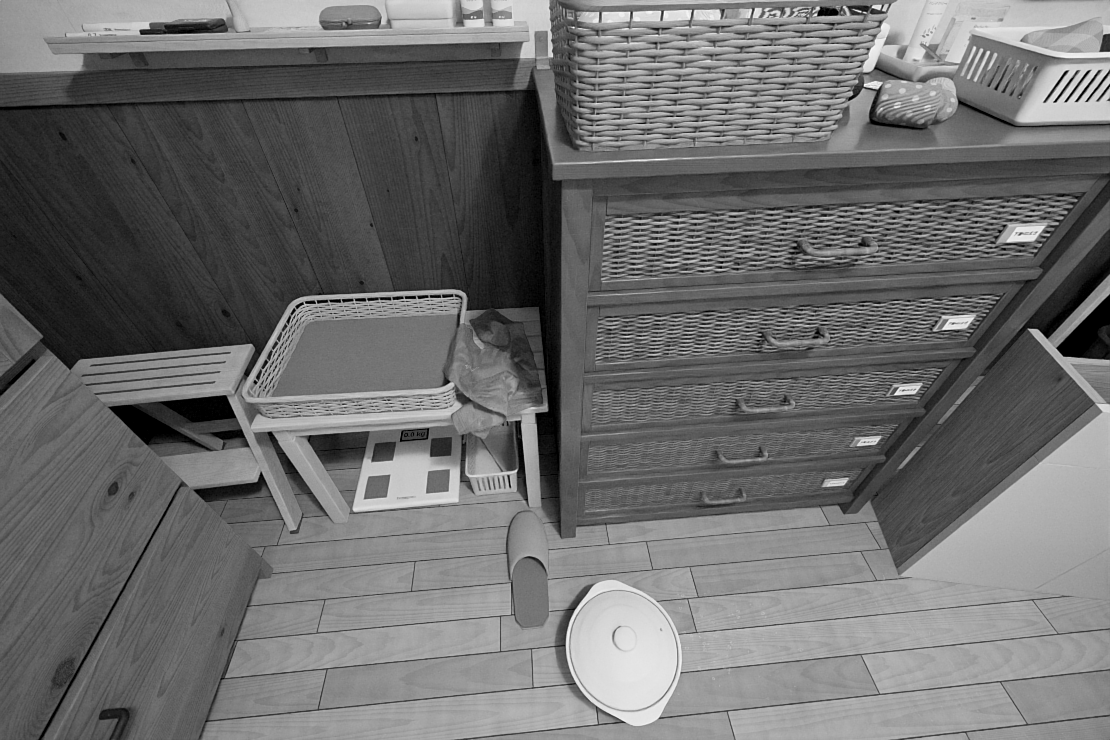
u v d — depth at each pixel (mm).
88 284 1130
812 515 1289
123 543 743
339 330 1186
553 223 928
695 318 784
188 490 889
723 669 1031
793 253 711
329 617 1113
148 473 800
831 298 768
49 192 977
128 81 848
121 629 730
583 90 527
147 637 776
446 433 1465
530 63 881
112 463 733
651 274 710
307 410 975
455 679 1022
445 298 1199
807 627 1090
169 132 919
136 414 1444
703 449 1049
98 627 693
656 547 1228
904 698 991
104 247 1069
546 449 1452
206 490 1359
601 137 561
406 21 766
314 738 951
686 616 1109
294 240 1096
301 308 1228
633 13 523
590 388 870
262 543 1244
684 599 1136
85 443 691
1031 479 860
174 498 874
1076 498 881
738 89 538
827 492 1228
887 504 1240
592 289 716
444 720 970
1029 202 684
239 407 1058
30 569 606
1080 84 586
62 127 898
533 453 1134
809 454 1103
